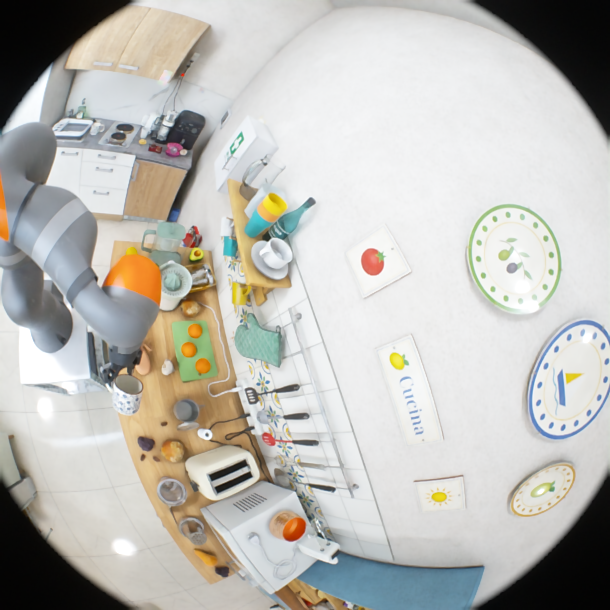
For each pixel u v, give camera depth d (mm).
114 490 660
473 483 295
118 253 772
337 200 606
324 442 629
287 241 743
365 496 503
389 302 507
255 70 1033
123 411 377
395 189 478
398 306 491
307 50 669
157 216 1710
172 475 565
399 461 456
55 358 420
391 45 351
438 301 422
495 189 298
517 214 261
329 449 614
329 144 615
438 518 326
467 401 359
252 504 579
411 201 452
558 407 181
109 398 999
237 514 508
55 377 394
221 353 1006
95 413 865
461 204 365
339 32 492
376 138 494
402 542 374
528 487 167
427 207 425
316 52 622
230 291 1024
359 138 534
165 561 495
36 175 96
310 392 673
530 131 174
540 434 193
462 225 371
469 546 204
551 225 210
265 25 586
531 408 229
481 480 282
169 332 854
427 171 410
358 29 412
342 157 583
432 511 342
